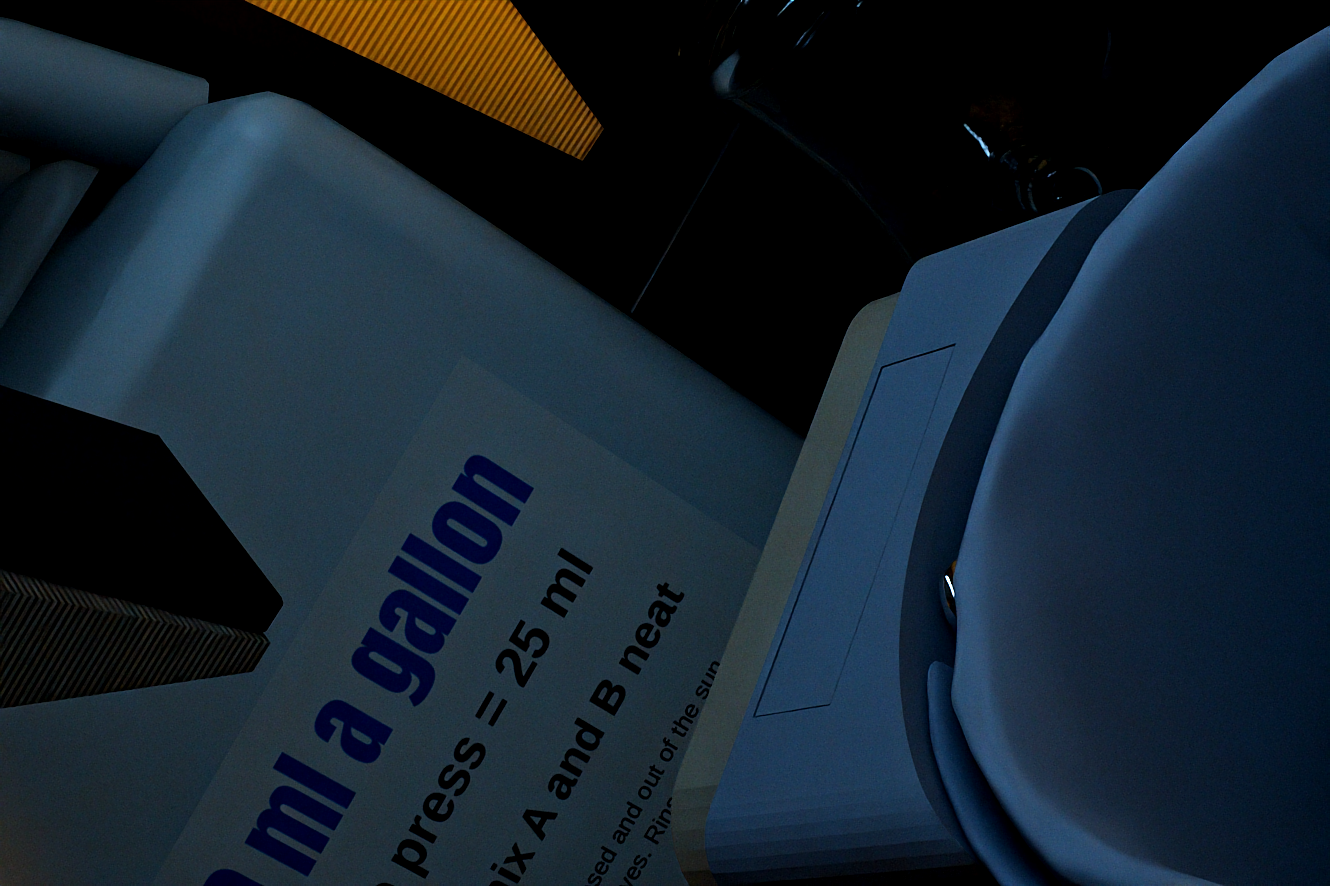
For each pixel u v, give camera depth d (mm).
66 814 362
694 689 405
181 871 368
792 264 668
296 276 372
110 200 414
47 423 102
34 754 359
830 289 639
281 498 373
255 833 373
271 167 369
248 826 373
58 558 92
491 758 390
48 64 392
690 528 402
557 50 976
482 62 89
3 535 89
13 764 358
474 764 389
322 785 378
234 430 369
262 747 373
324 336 374
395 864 384
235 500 370
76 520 94
